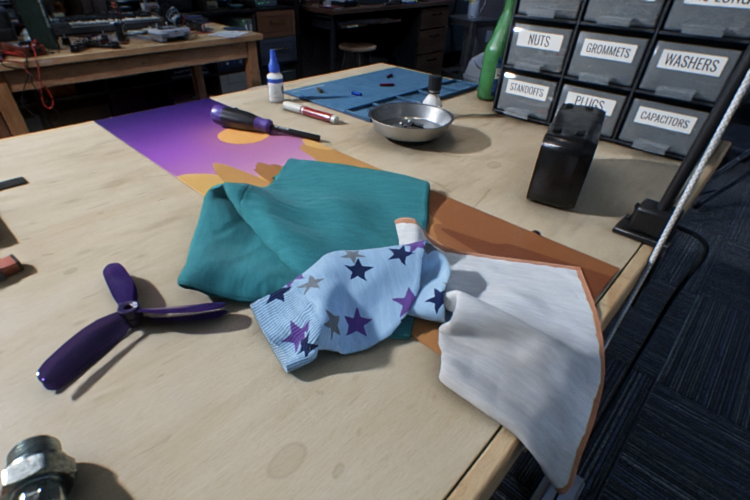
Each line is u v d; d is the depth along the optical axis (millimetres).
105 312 297
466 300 268
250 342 277
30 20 1615
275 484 204
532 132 623
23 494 176
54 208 411
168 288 319
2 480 177
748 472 1094
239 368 260
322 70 3945
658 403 1259
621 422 1204
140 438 221
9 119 1555
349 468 211
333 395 246
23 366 257
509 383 246
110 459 212
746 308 1615
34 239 367
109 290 316
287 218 359
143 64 1800
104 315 294
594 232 399
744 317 1574
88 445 218
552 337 262
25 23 1640
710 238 2019
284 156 523
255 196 370
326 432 227
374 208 406
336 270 297
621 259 364
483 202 443
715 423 1209
